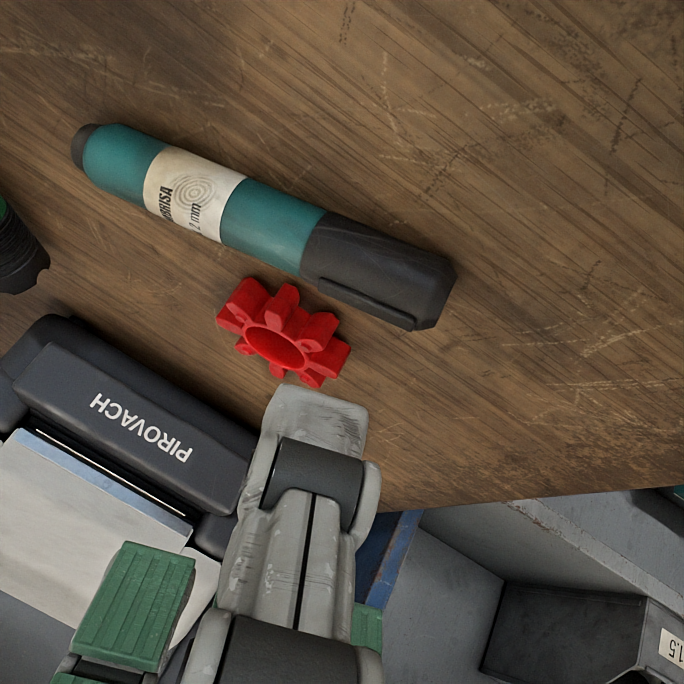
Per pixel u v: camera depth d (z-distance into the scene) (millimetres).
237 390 338
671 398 166
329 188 159
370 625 150
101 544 323
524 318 167
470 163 131
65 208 244
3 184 253
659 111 103
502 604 779
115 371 348
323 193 162
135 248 245
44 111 192
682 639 595
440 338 195
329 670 60
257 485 87
